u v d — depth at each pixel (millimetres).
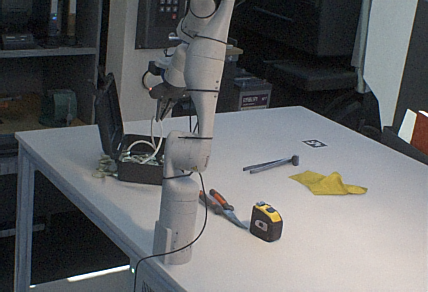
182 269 1852
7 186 2993
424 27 3245
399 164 2761
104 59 3308
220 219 2145
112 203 2161
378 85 3654
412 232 2215
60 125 3145
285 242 2056
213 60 1759
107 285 2921
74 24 3088
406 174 2670
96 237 3778
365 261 2006
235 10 4353
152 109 3174
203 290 1771
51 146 2523
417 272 1982
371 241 2125
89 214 2191
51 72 3508
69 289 2862
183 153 1769
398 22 3487
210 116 1777
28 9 3442
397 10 3495
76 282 2915
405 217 2312
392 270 1976
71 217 3954
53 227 3825
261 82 3881
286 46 4177
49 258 3529
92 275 2977
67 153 2481
